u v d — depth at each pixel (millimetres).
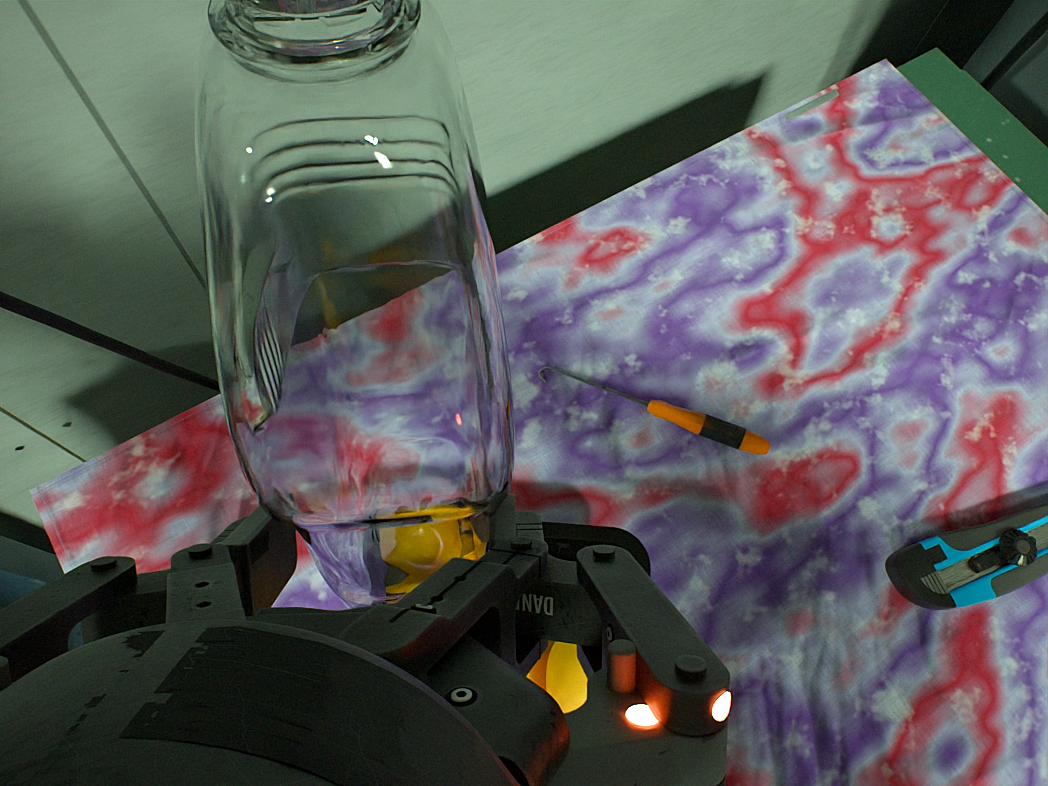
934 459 510
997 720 447
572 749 109
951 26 1085
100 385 655
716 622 457
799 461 502
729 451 501
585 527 422
